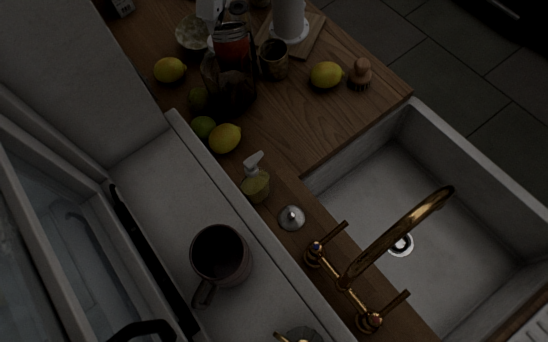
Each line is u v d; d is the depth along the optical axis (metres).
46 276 0.384
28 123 0.576
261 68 1.105
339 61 1.129
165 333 0.347
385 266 1.131
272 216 0.956
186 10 1.274
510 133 1.957
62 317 0.366
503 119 1.992
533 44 2.143
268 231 0.745
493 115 2.009
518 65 2.116
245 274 0.640
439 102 2.069
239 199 0.778
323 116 1.058
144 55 1.211
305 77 1.117
